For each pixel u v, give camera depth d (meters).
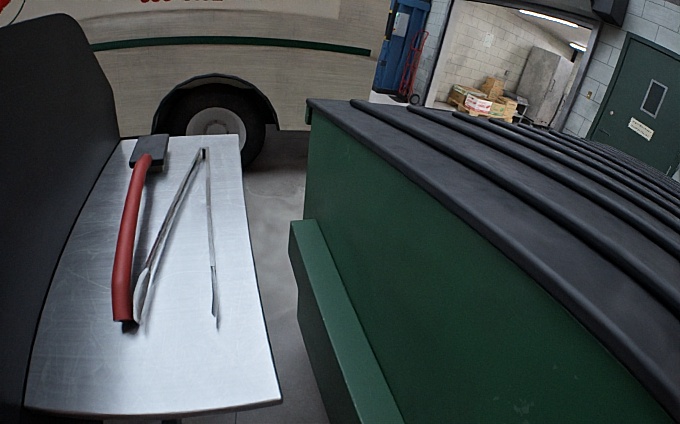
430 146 0.448
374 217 0.469
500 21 4.755
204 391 0.240
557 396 0.175
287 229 1.812
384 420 0.398
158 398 0.220
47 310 0.242
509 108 5.193
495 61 5.333
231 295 0.339
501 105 5.086
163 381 0.235
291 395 1.033
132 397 0.211
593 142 1.117
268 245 1.674
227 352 0.280
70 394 0.185
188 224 0.418
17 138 0.209
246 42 1.551
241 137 2.002
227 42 1.511
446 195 0.291
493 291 0.250
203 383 0.246
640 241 0.250
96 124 0.444
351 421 0.430
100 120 0.461
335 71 1.856
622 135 1.979
